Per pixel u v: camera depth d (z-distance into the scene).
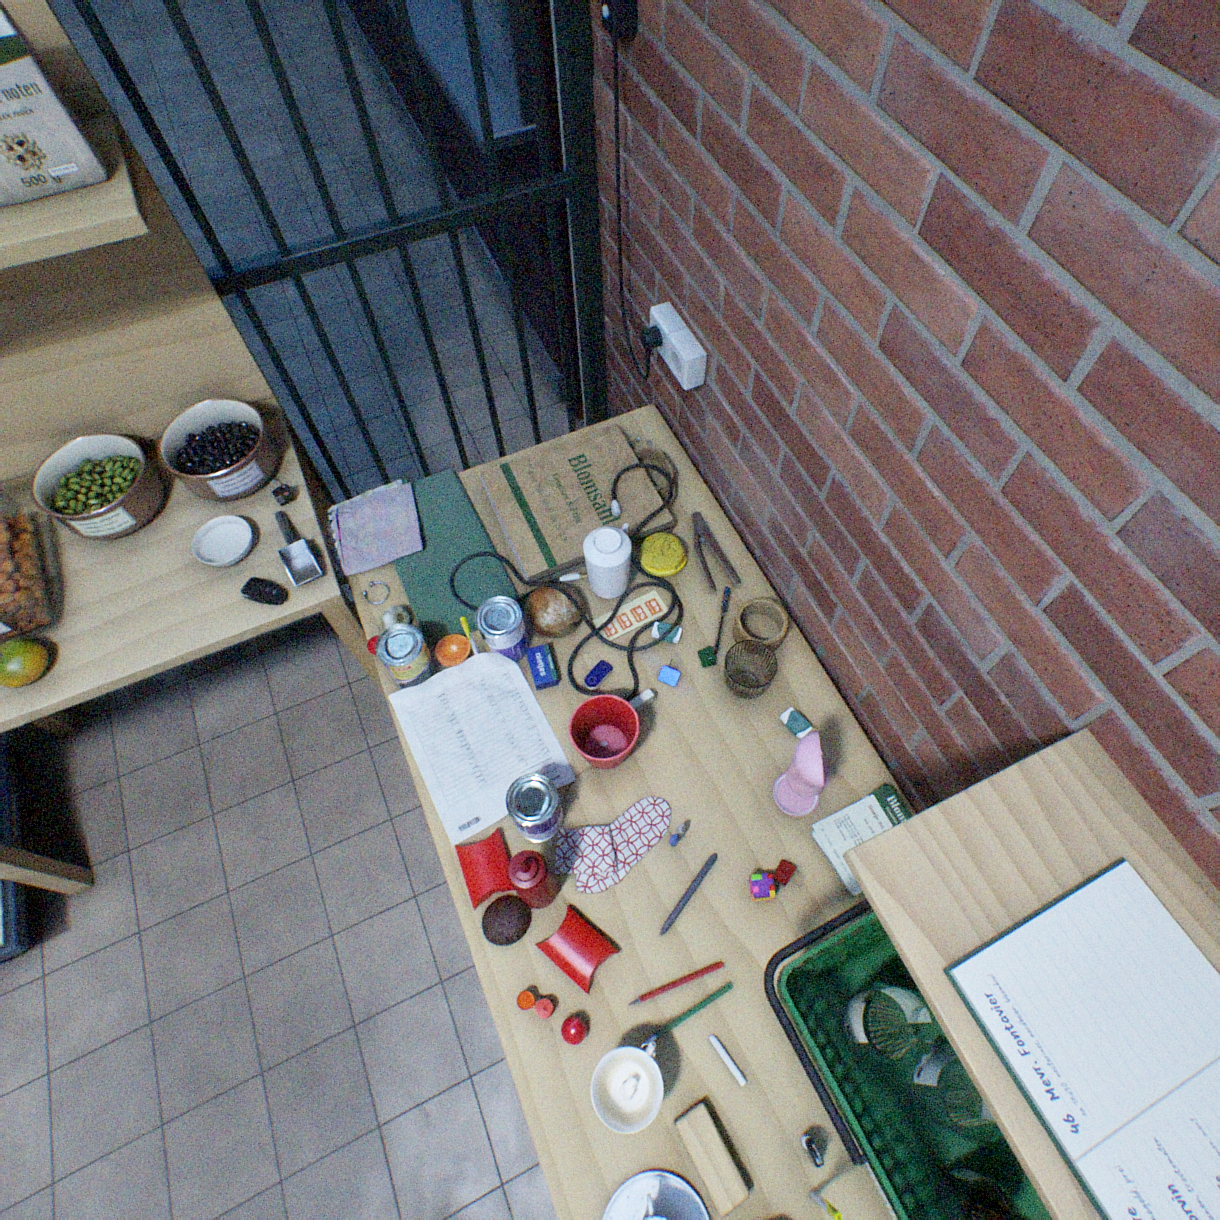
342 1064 1.720
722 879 1.198
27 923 1.865
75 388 1.389
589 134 1.452
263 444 1.449
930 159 0.736
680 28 1.049
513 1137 1.655
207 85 1.152
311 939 1.843
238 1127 1.667
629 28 1.150
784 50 0.866
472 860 1.185
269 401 1.576
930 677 1.083
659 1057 1.083
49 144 0.956
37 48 1.017
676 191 1.241
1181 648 0.682
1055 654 0.830
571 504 1.496
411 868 1.921
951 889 0.748
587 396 2.058
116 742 2.080
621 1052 1.011
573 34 1.300
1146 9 0.521
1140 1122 0.652
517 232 2.380
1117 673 0.760
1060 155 0.614
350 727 2.100
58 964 1.821
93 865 1.927
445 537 1.500
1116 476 0.674
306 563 1.408
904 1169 1.021
